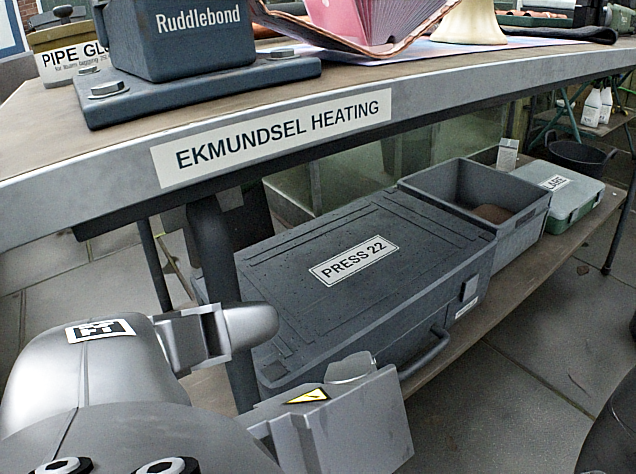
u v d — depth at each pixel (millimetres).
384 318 528
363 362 114
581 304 1096
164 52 167
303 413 78
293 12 570
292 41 466
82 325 83
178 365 129
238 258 670
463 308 687
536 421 795
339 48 272
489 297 750
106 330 79
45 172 121
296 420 79
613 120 1775
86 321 93
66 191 128
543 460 713
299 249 682
